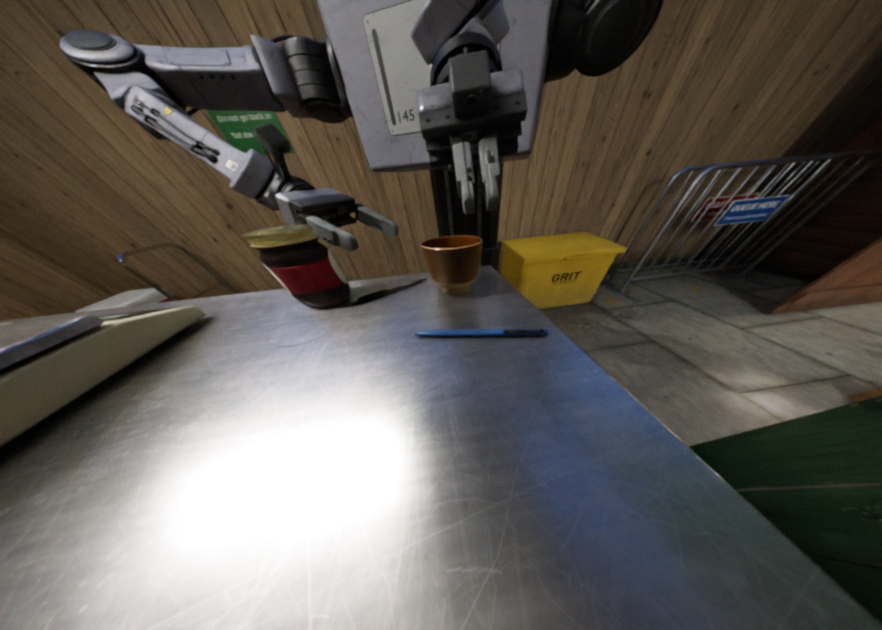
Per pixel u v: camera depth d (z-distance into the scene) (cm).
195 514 11.6
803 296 129.3
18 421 16.0
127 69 31.9
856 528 32.4
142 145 106.8
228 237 143.8
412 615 8.3
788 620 7.6
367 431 14.8
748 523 9.7
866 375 100.8
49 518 11.9
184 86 35.3
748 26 104.9
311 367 20.7
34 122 96.9
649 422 13.9
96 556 10.5
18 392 16.2
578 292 163.9
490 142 19.5
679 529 9.7
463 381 17.9
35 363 17.2
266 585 9.3
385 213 146.1
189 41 87.0
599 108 120.3
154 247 122.7
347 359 21.3
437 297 31.5
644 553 9.2
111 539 11.0
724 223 144.6
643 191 159.5
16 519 12.0
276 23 86.7
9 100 91.6
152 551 10.5
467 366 19.3
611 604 8.2
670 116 127.5
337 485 12.2
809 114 136.7
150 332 24.4
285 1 83.3
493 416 15.1
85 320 20.2
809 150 153.6
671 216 134.8
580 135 128.4
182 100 37.2
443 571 9.2
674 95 120.6
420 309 28.8
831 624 7.5
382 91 35.8
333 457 13.5
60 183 113.0
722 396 97.4
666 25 101.0
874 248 106.5
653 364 115.9
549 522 10.3
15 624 8.9
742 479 45.3
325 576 9.3
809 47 113.4
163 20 82.8
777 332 129.5
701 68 113.8
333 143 115.9
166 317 26.2
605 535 9.8
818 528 36.0
